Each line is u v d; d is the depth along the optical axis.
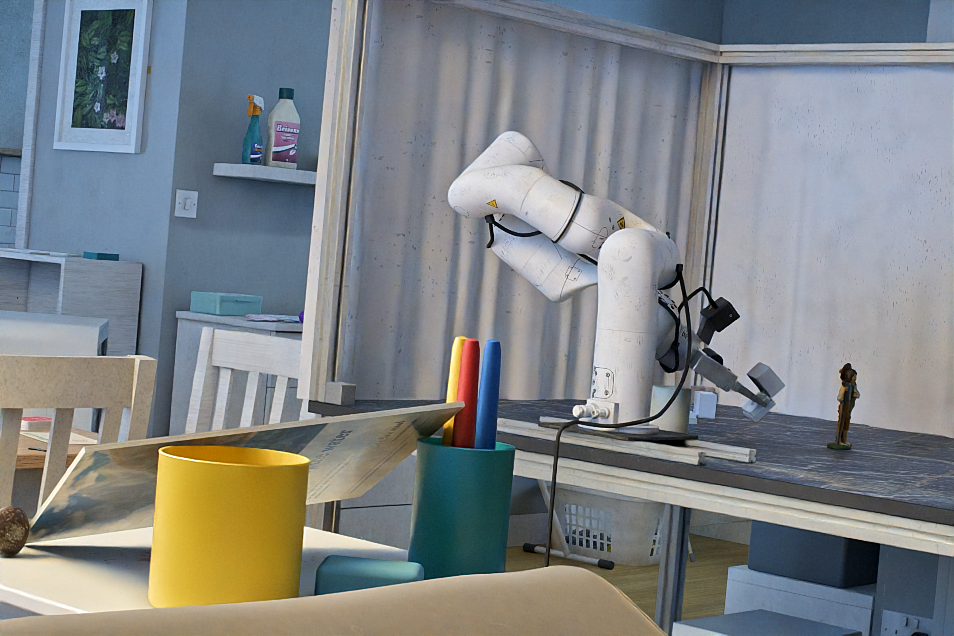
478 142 3.602
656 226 4.044
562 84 3.767
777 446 3.191
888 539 2.548
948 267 3.750
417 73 3.459
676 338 3.130
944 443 3.551
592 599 1.126
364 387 3.443
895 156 3.824
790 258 3.999
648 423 2.948
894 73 3.837
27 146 6.463
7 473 2.761
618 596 1.147
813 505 2.629
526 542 7.410
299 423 1.300
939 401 3.756
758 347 4.019
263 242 6.278
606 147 3.883
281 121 6.136
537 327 3.766
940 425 3.752
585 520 7.214
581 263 3.122
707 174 4.069
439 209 3.549
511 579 1.102
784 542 4.488
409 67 3.446
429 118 3.509
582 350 3.888
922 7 7.493
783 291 4.004
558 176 3.782
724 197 4.105
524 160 3.091
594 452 2.882
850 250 3.887
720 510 2.734
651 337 2.928
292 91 6.163
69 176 6.328
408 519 6.215
